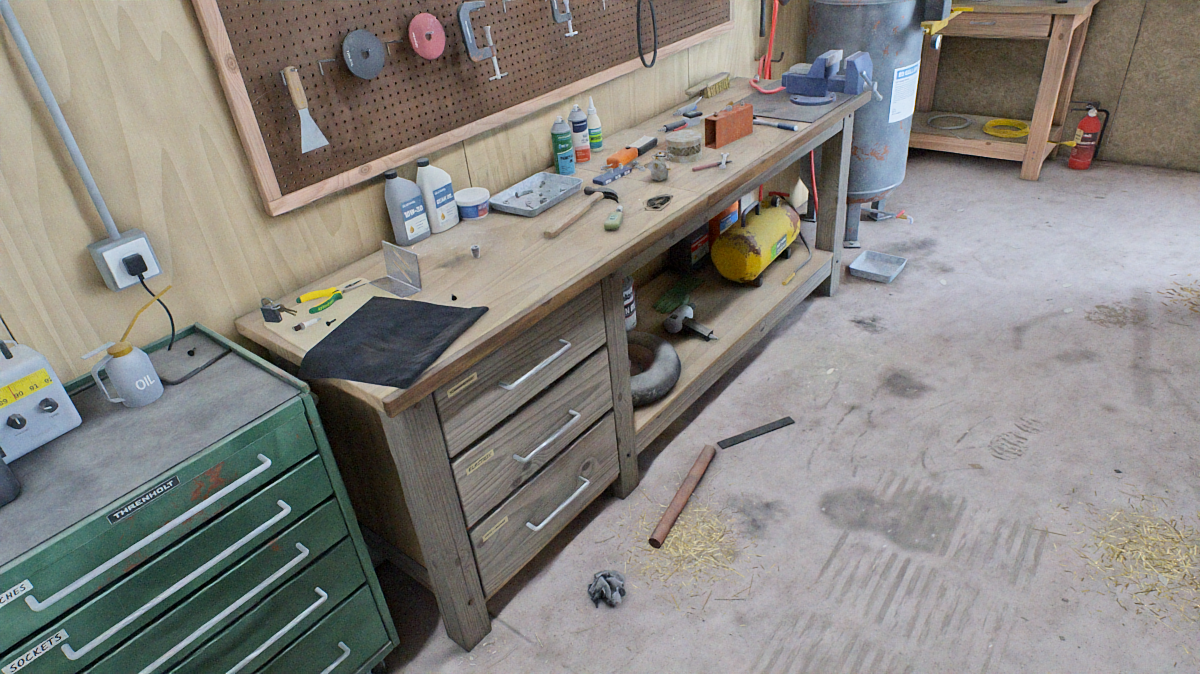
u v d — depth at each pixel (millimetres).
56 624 1278
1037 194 4168
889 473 2485
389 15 1961
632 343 2711
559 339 1977
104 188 1594
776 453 2612
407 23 2008
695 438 2716
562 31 2454
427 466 1733
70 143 1500
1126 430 2560
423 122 2133
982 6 4052
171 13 1601
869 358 3030
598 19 2569
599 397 2200
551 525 2191
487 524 1959
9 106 1437
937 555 2194
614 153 2666
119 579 1489
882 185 3680
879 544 2245
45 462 1404
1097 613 1997
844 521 2331
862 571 2169
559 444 2110
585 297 2014
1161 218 3803
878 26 3285
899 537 2261
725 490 2485
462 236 2180
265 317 1835
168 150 1668
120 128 1586
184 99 1665
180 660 1631
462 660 2042
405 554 2099
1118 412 2637
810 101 2892
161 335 1766
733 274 3060
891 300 3383
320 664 1760
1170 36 4026
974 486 2406
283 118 1819
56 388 1438
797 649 1981
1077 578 2091
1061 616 1998
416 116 2109
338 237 2054
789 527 2329
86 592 1299
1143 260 3478
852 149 3584
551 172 2561
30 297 1547
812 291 3495
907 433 2640
